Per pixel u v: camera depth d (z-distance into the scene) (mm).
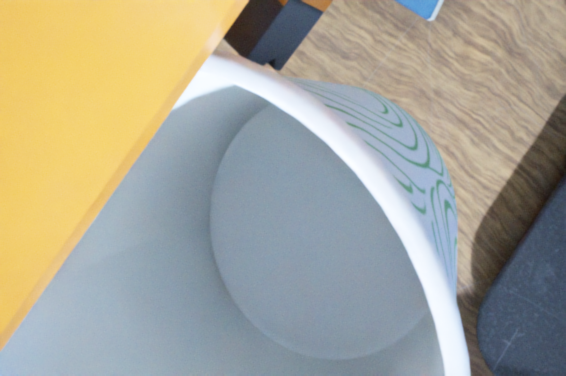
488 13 380
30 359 180
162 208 221
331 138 128
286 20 145
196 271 236
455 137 386
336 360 241
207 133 223
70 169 100
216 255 245
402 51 388
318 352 243
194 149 223
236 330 239
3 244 100
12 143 89
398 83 390
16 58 82
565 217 361
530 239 365
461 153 386
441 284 128
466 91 384
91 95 94
